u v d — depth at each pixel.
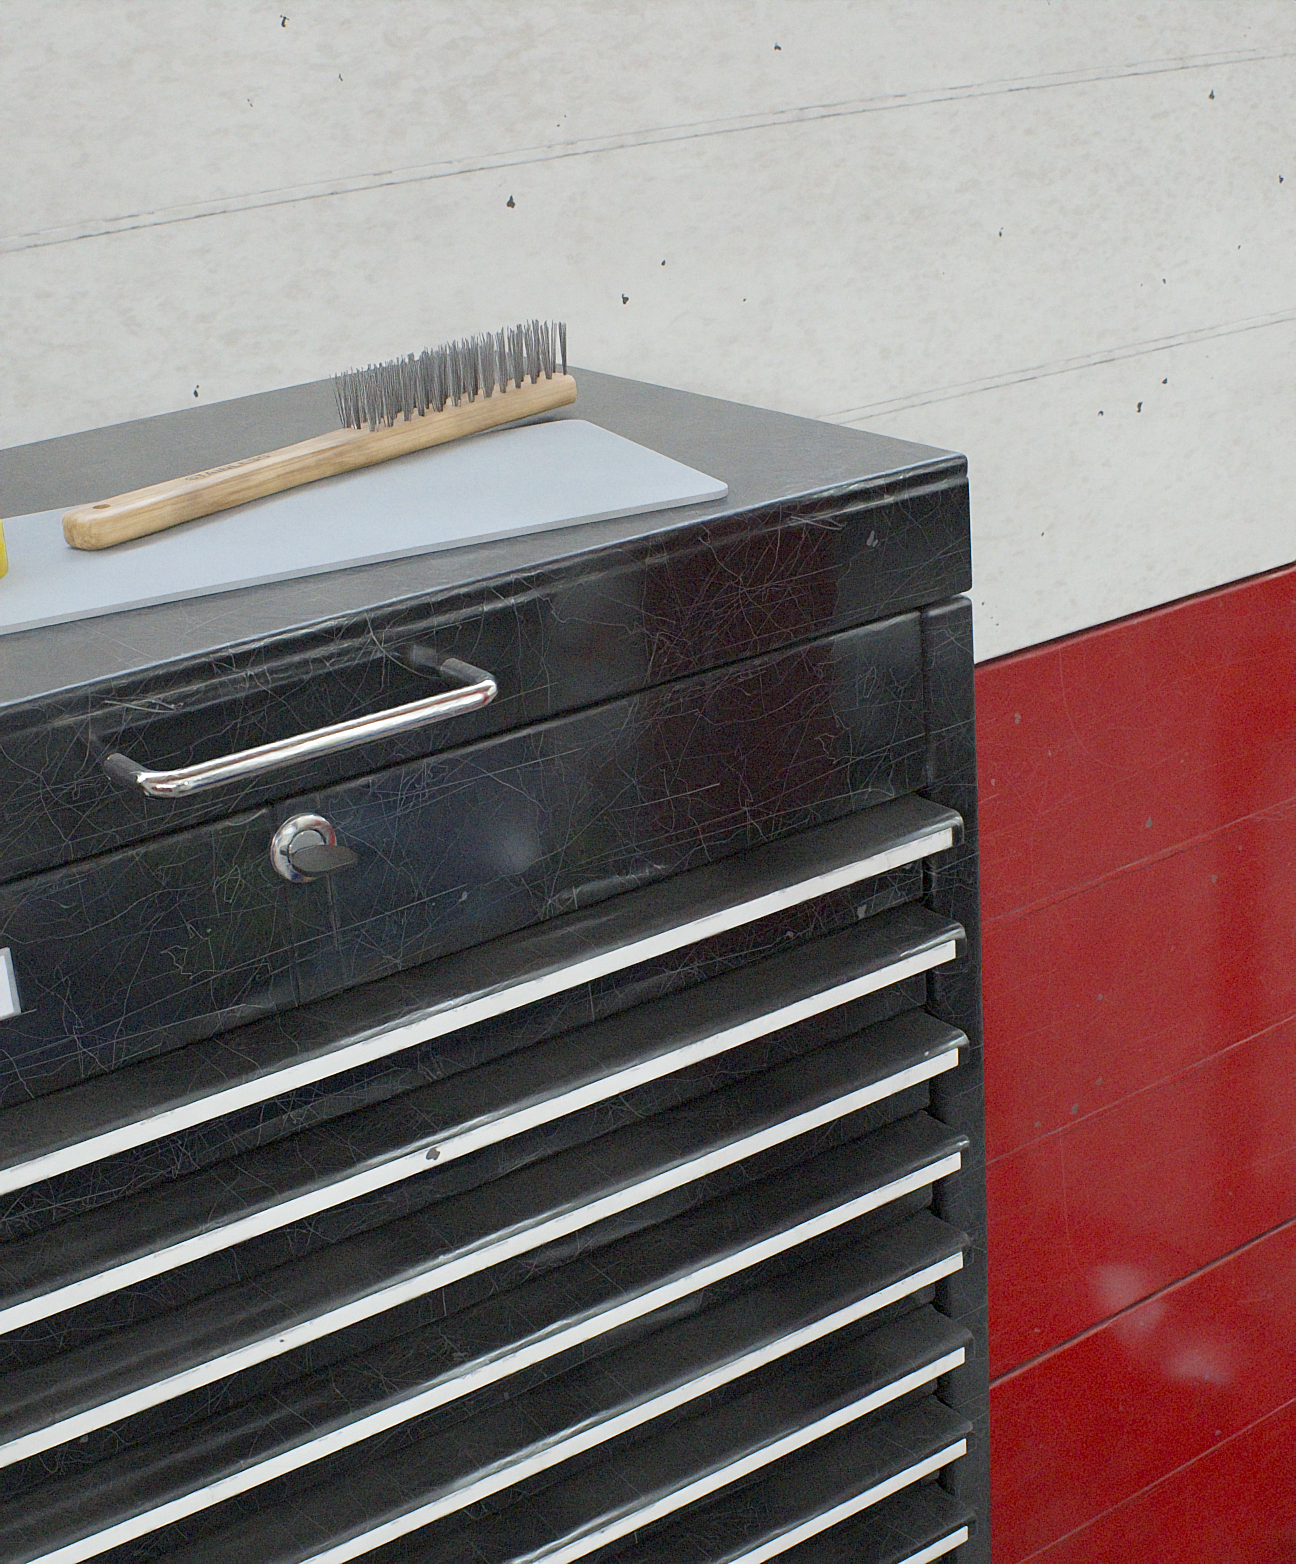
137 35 1.357
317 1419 0.996
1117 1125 2.093
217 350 1.436
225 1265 0.981
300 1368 1.015
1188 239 1.884
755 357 1.668
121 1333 0.963
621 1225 1.100
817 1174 1.154
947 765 1.145
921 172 1.713
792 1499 1.188
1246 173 1.905
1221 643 2.019
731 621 1.050
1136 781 1.998
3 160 1.330
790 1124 1.102
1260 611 2.039
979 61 1.719
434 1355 1.035
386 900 0.984
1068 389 1.847
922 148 1.708
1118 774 1.983
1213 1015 2.133
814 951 1.123
